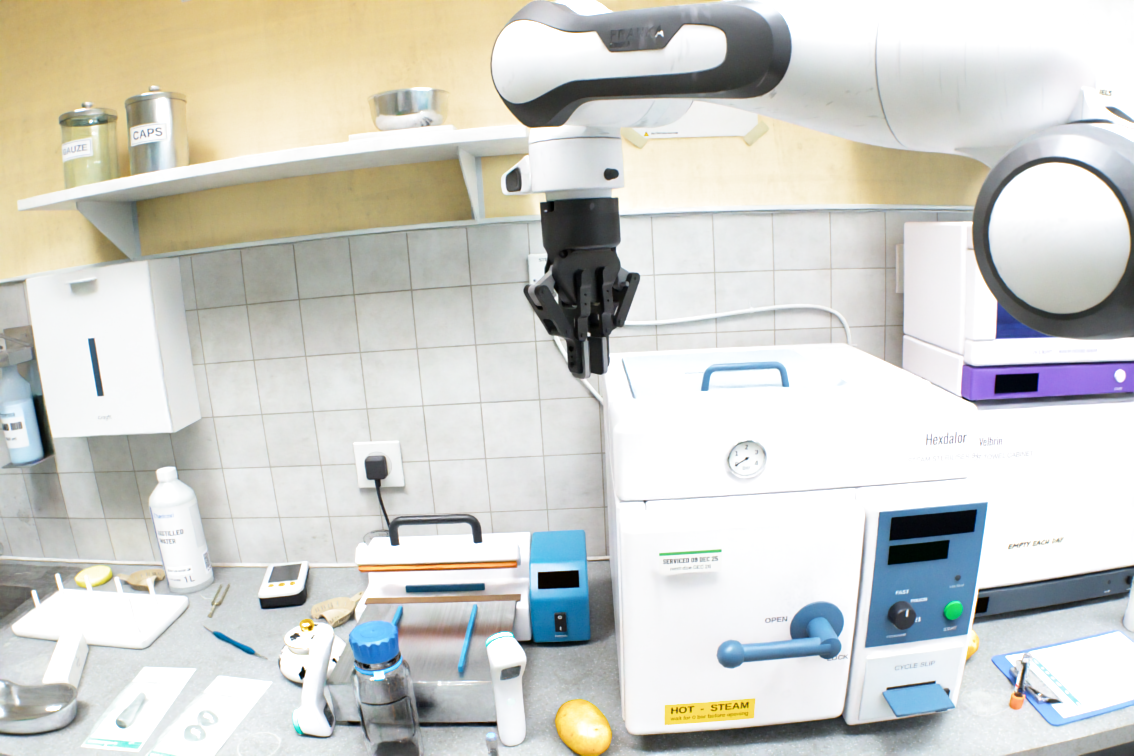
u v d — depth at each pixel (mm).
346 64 1117
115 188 981
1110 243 249
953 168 1115
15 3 1090
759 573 710
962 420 710
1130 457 873
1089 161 250
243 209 1181
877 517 692
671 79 431
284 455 1276
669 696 749
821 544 700
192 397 1236
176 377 1183
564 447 1251
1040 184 267
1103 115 300
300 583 1186
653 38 428
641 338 1201
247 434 1269
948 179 1120
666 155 1137
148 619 1115
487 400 1237
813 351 1062
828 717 753
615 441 733
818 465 727
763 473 732
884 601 712
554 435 1247
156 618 1119
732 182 1142
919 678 732
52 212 1190
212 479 1294
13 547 1359
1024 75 303
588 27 462
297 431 1264
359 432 1259
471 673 845
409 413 1247
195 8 1096
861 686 740
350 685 834
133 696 869
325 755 796
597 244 658
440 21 1096
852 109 389
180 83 1129
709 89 417
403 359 1225
